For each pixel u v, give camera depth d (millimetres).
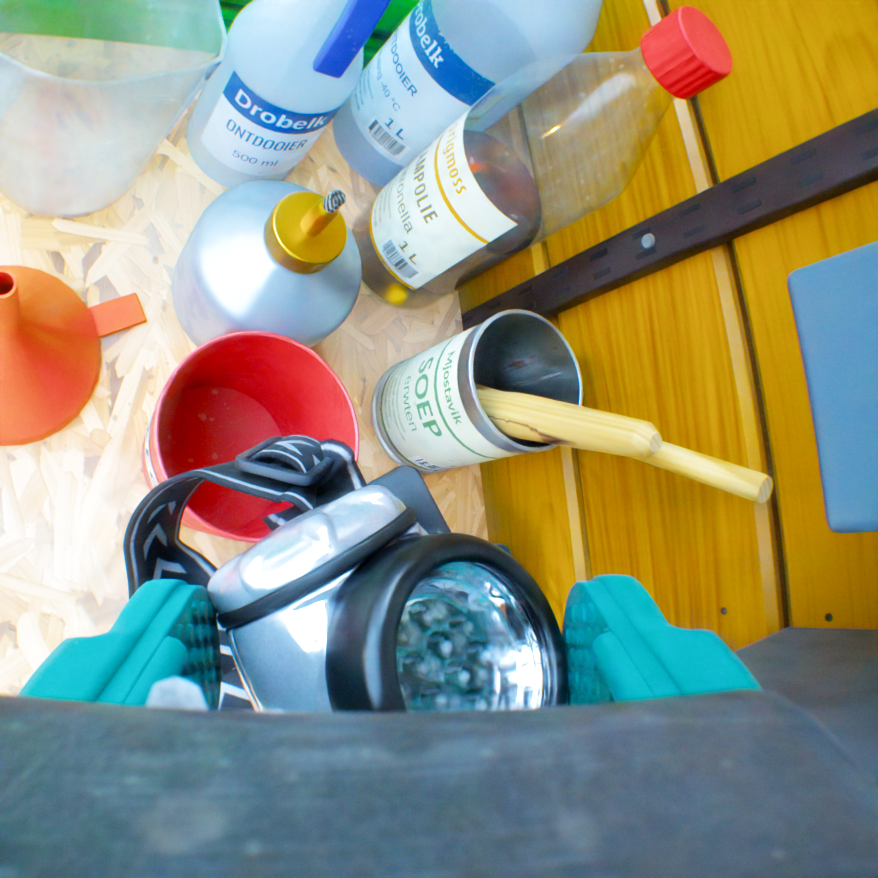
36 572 316
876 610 247
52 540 323
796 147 257
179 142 389
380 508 111
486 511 481
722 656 81
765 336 292
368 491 113
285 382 355
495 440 345
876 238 242
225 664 167
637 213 352
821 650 233
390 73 373
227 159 371
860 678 192
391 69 372
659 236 327
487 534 459
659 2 332
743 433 304
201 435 369
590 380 390
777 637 267
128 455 350
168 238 378
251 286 323
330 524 105
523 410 328
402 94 375
